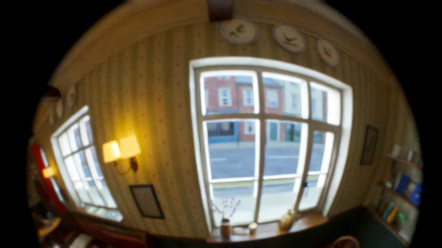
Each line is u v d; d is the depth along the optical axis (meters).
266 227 1.057
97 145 0.644
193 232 0.996
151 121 0.621
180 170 0.757
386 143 0.576
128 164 0.727
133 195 0.815
